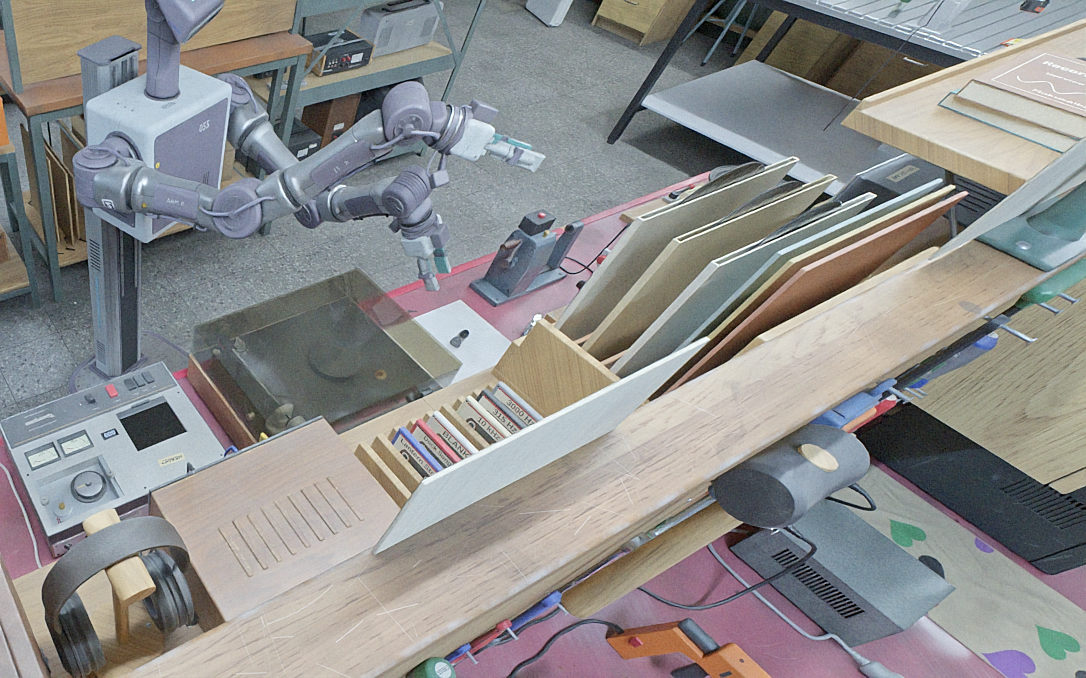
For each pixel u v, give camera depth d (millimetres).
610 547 578
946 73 784
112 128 1250
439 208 3168
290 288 2778
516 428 793
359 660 267
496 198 3228
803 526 994
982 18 2541
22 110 2103
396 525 273
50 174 2398
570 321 831
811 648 970
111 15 2016
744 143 3133
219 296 2741
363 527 660
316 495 684
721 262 663
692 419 350
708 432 345
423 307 1460
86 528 510
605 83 4050
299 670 265
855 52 3634
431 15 3021
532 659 950
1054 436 803
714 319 670
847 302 413
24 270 2609
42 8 1907
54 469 1064
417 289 1500
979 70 817
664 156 3498
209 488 688
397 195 1103
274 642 272
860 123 749
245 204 1087
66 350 2531
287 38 2348
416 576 291
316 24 4603
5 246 2571
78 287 2770
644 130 3676
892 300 414
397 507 676
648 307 791
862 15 2563
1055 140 690
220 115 1335
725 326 661
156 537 502
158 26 1171
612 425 335
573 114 3789
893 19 2527
